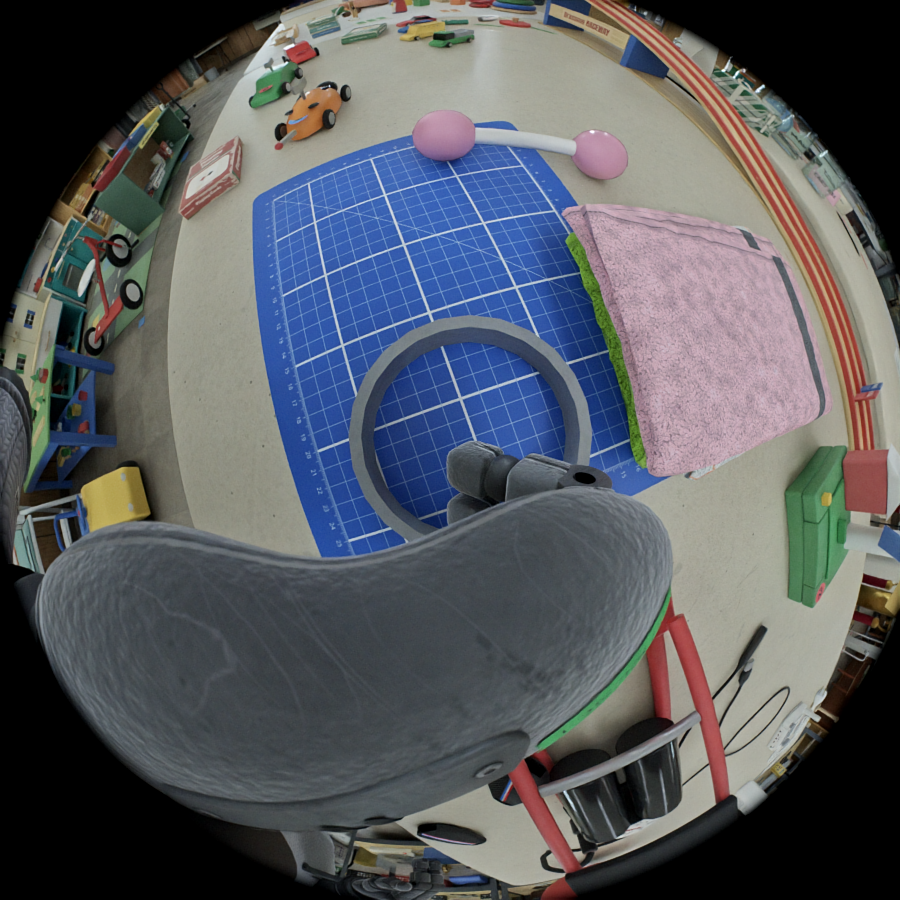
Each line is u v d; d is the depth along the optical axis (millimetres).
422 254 173
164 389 918
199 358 174
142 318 926
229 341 174
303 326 171
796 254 172
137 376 921
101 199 463
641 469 168
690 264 130
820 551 129
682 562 169
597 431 169
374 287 172
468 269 172
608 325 163
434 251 173
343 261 173
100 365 813
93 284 949
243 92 191
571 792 114
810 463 165
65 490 860
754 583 168
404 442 169
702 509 170
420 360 170
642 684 166
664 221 136
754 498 171
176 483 905
